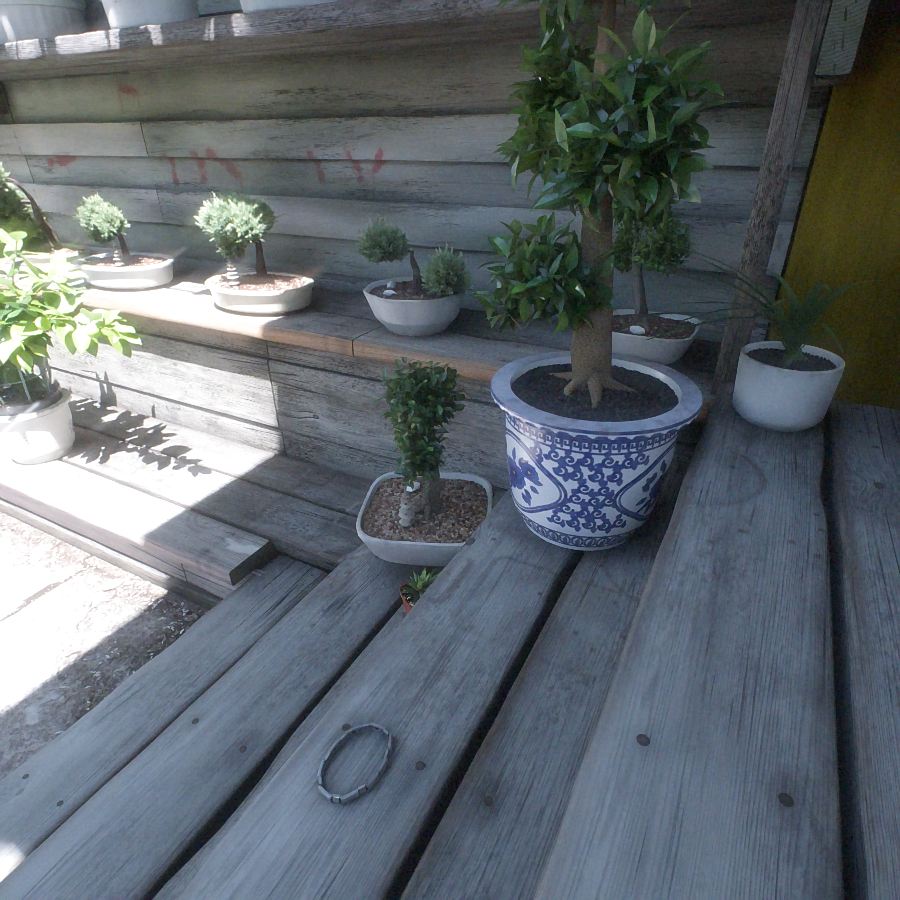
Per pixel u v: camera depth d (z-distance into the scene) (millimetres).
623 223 1060
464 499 991
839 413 772
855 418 758
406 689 578
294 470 1459
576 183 568
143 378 1679
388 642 633
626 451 659
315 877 434
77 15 1404
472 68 1173
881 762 351
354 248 1493
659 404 706
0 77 1688
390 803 481
